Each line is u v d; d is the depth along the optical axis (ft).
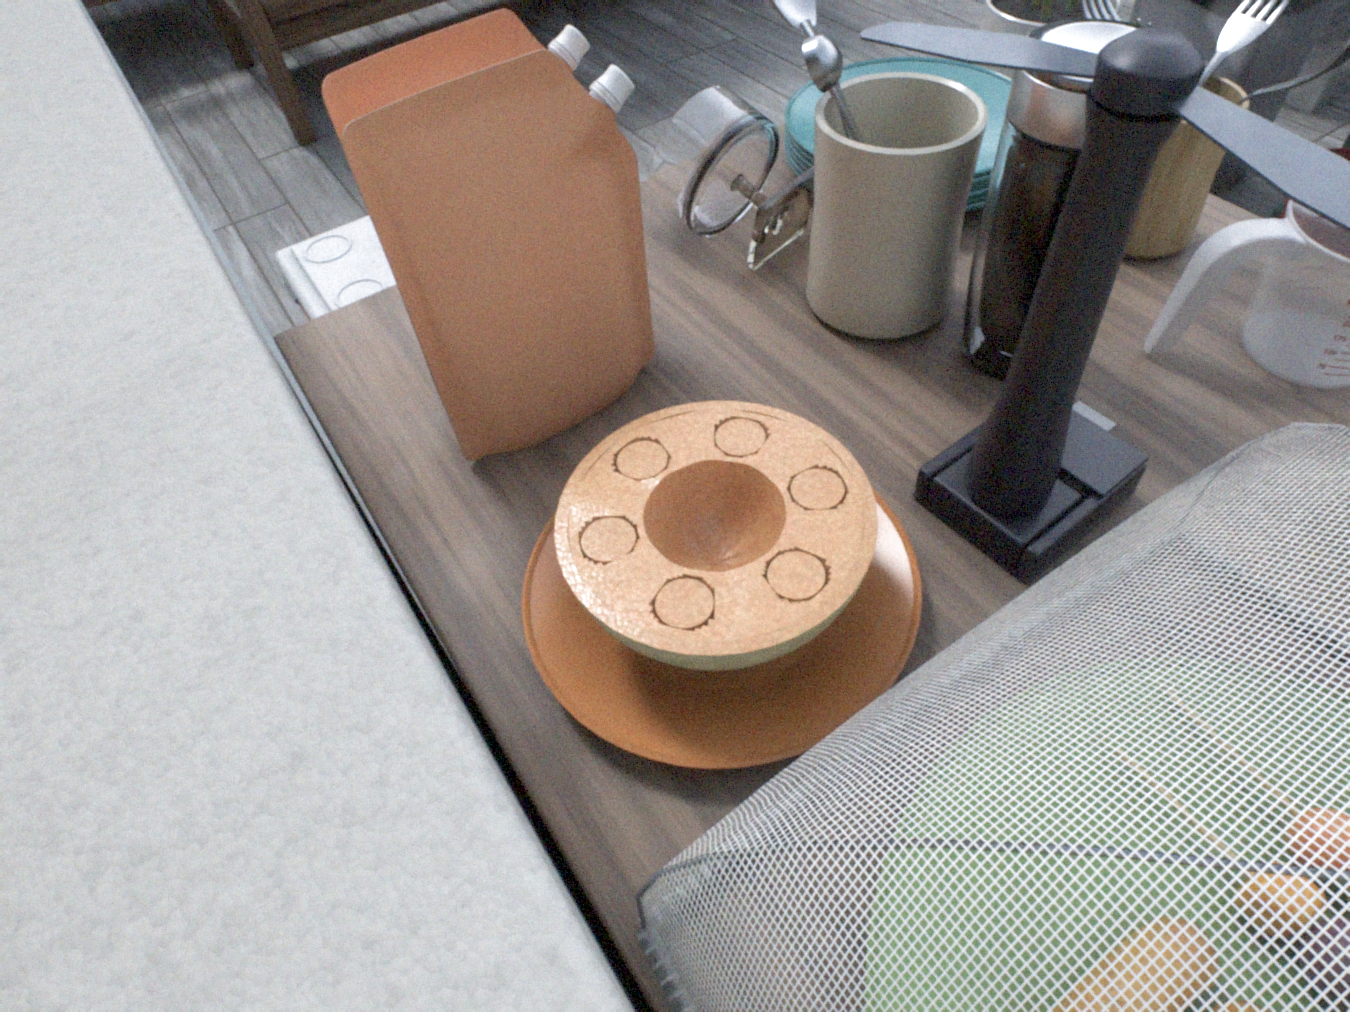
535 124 1.242
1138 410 1.560
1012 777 0.646
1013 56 0.954
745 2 9.366
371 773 0.518
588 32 9.130
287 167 7.685
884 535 1.357
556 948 0.448
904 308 1.653
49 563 0.642
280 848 0.492
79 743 0.544
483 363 1.411
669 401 1.659
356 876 0.479
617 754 1.208
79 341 0.819
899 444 1.547
